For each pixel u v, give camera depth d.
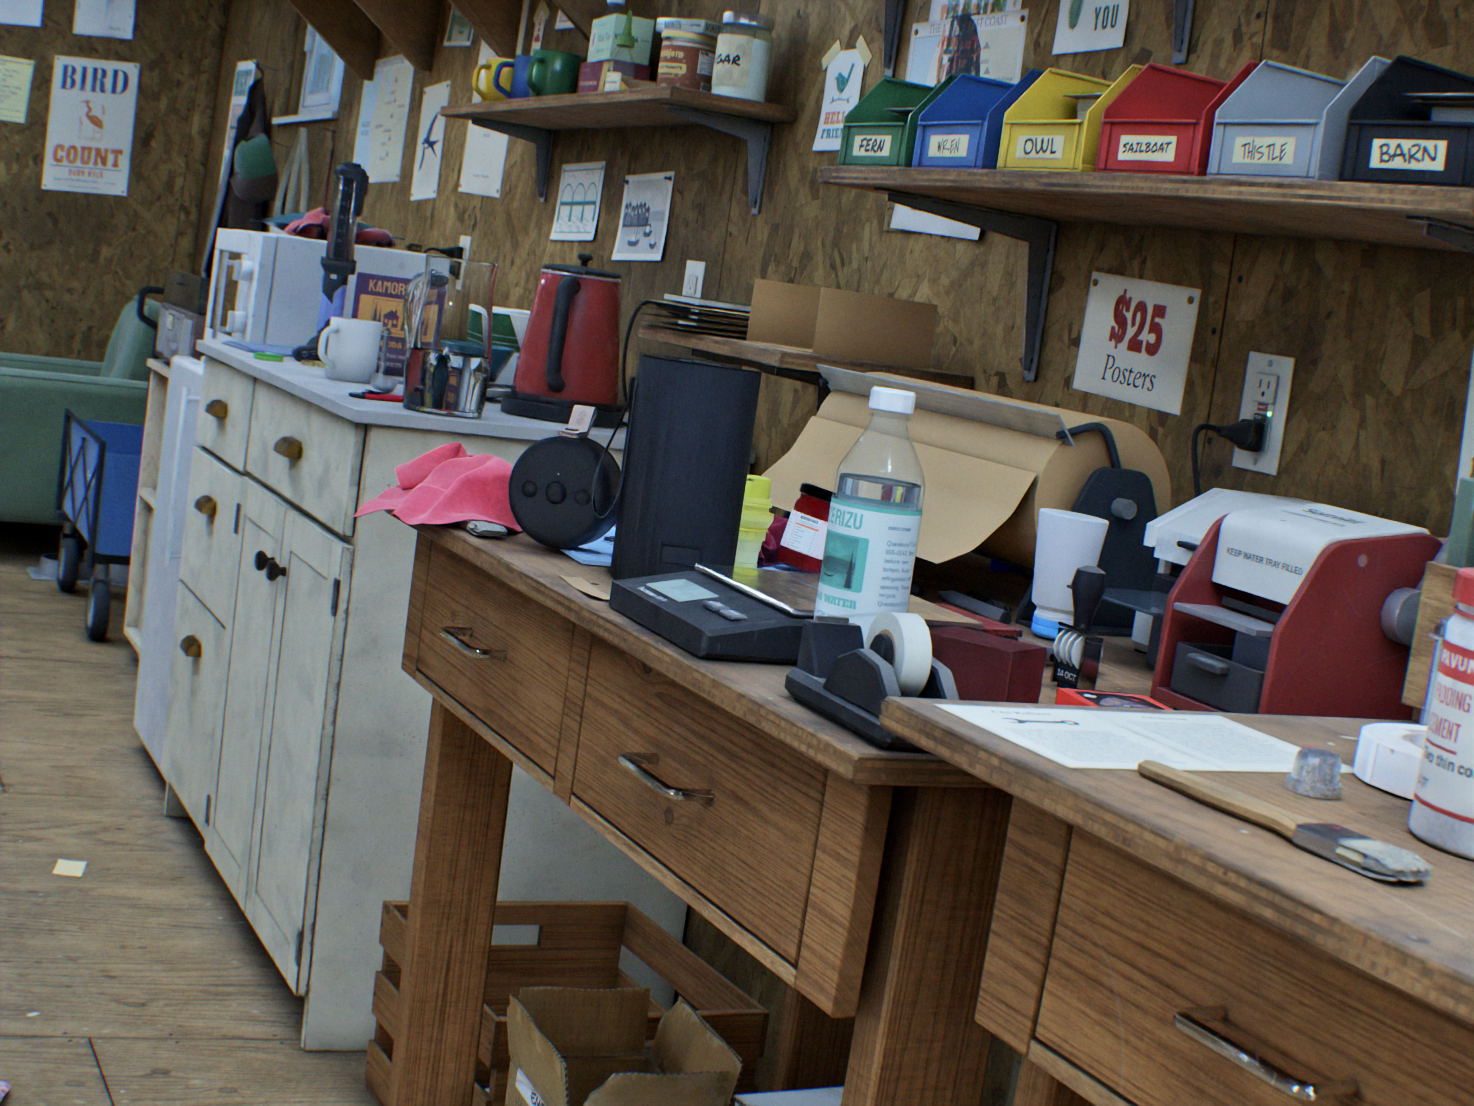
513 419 2.898
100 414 6.254
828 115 2.850
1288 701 1.413
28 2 6.697
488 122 3.800
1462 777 0.981
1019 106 1.989
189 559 3.728
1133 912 1.072
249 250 3.897
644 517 1.752
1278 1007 0.962
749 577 1.619
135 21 6.868
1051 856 1.143
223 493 3.492
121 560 5.327
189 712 3.632
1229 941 0.999
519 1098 2.133
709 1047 2.108
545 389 2.967
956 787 1.300
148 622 4.224
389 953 2.679
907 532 1.421
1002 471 1.936
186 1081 2.664
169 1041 2.789
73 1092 2.560
